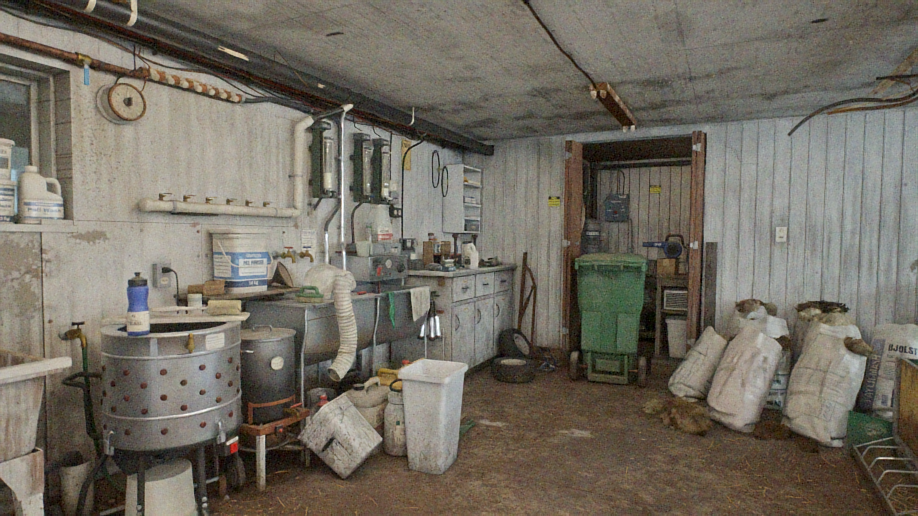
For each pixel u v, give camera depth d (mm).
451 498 2485
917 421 2595
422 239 4957
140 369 1953
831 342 3421
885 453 2917
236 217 3067
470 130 4998
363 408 2939
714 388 3582
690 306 4455
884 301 4055
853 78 3279
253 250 2852
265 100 3156
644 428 3431
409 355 4387
